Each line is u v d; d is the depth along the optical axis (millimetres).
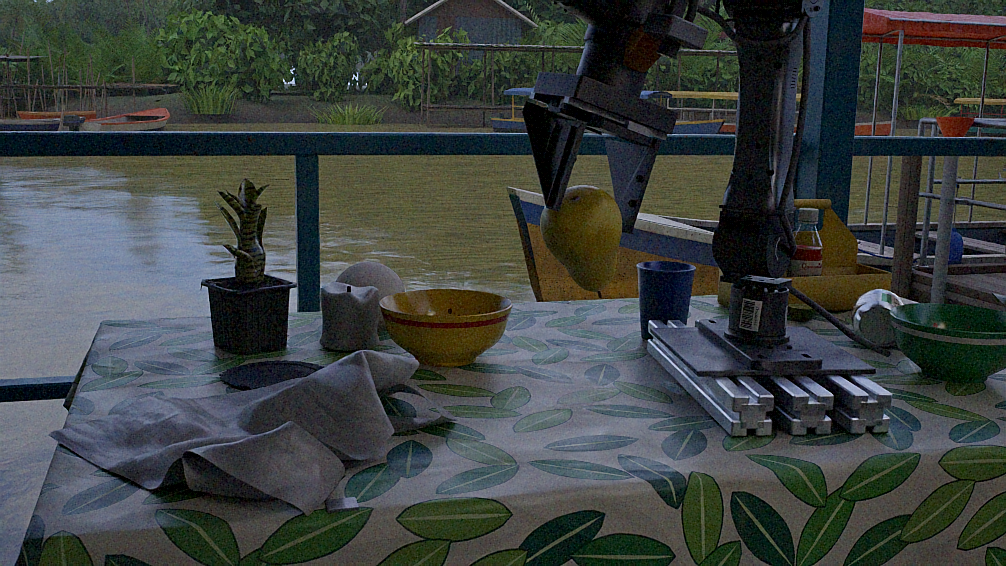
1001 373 1208
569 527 836
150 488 815
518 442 945
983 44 8055
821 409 973
